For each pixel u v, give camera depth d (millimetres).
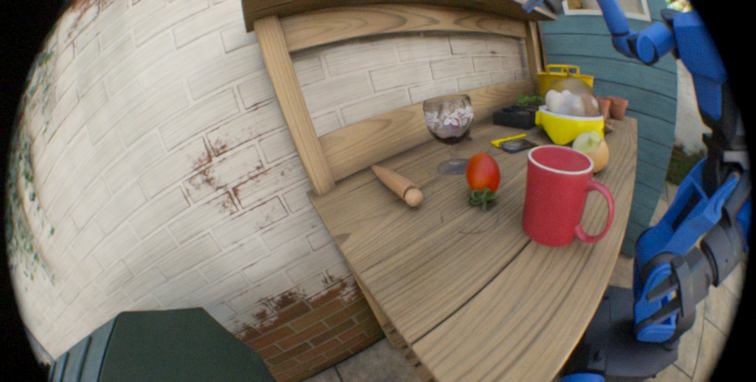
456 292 207
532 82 803
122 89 230
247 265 562
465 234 274
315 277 689
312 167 471
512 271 204
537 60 734
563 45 696
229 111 409
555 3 241
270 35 321
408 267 254
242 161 468
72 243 204
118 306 339
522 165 383
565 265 181
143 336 140
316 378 870
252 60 390
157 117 316
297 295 679
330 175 499
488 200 311
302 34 371
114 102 226
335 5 363
